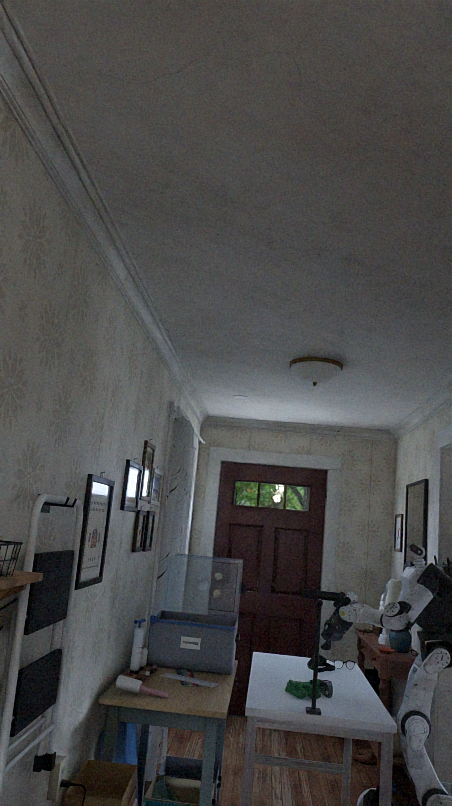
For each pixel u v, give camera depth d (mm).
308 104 1368
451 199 1688
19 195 1437
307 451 5301
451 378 3463
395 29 1147
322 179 1650
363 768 4040
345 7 1109
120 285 2342
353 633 4977
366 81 1283
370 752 4168
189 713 2424
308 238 1986
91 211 1881
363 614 2948
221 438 5373
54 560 1685
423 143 1464
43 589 1610
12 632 1508
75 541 1893
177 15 1161
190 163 1634
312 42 1195
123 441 2625
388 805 2386
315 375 3344
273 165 1608
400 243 1962
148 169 1680
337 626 3056
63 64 1316
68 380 1873
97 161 1664
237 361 3525
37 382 1631
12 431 1498
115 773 2324
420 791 2911
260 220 1899
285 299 2522
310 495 5233
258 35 1190
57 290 1724
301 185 1688
